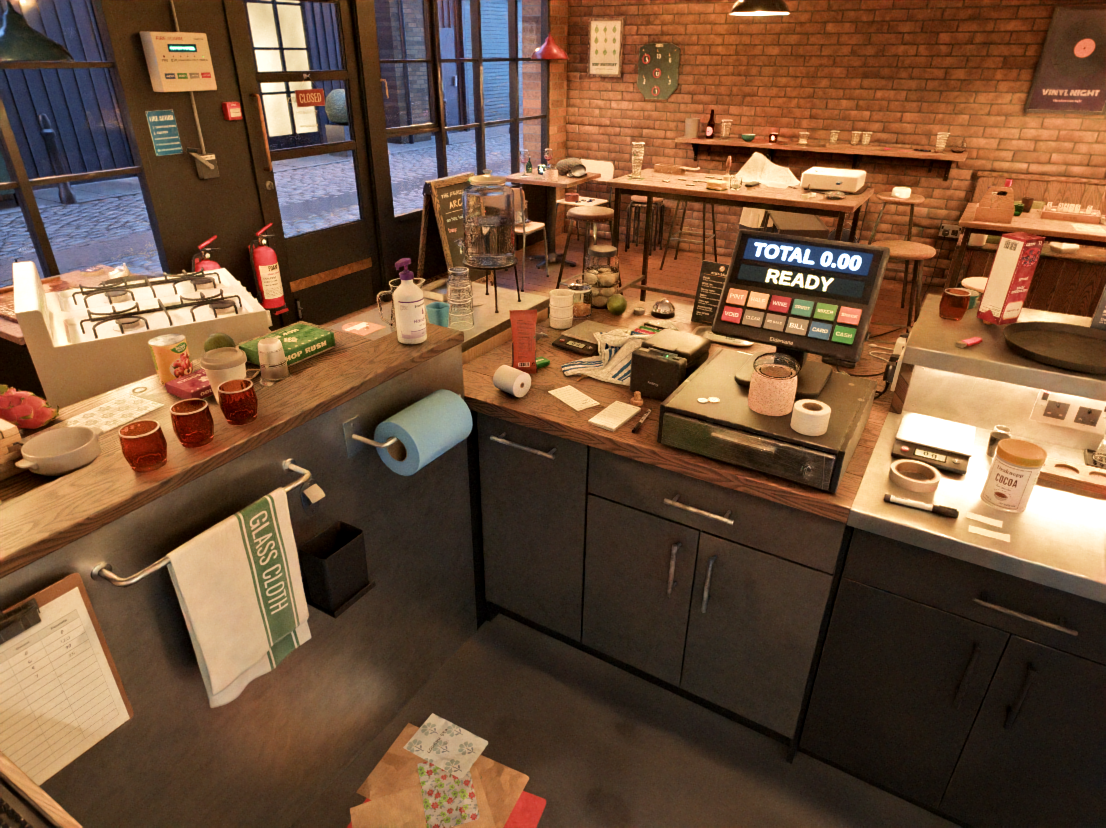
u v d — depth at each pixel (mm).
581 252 6584
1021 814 1555
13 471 1281
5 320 2715
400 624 1914
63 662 1102
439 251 5280
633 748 1918
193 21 3576
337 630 1690
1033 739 1470
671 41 5986
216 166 3820
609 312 2513
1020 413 1699
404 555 1850
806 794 1805
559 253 6548
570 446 1817
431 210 4984
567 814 1753
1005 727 1445
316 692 1681
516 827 1722
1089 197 4908
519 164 6298
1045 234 4174
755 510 1601
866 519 1437
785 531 1582
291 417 1387
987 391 1717
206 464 1246
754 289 1658
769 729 1939
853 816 1755
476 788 1809
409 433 1525
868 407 1680
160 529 1214
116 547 1154
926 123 5279
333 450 1526
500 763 1875
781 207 3752
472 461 2022
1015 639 1405
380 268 5156
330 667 1702
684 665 1915
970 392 1738
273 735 1589
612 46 6251
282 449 1403
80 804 1217
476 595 2241
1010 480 1410
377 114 4744
